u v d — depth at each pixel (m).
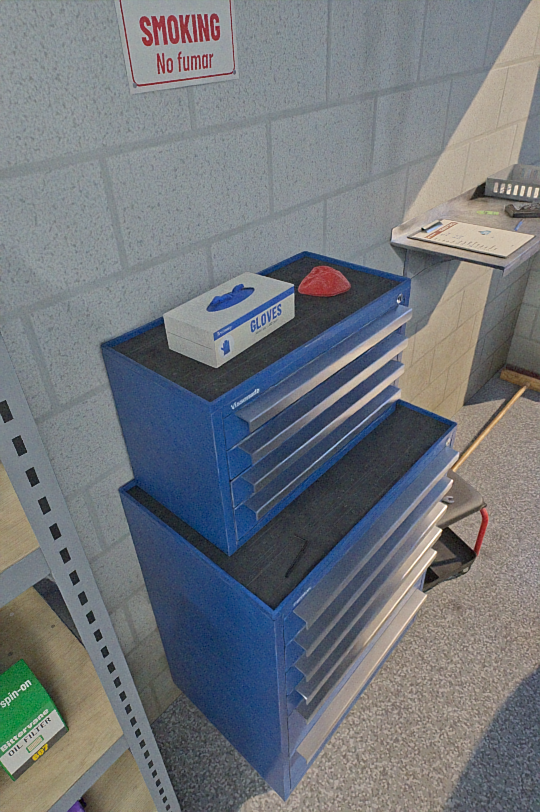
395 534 1.185
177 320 0.900
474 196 1.982
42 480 0.495
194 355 0.919
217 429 0.828
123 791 1.078
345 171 1.352
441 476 1.220
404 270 1.787
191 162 0.992
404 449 1.228
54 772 0.739
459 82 1.606
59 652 0.878
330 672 1.137
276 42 1.037
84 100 0.807
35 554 0.525
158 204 0.972
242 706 1.252
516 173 2.115
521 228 1.684
